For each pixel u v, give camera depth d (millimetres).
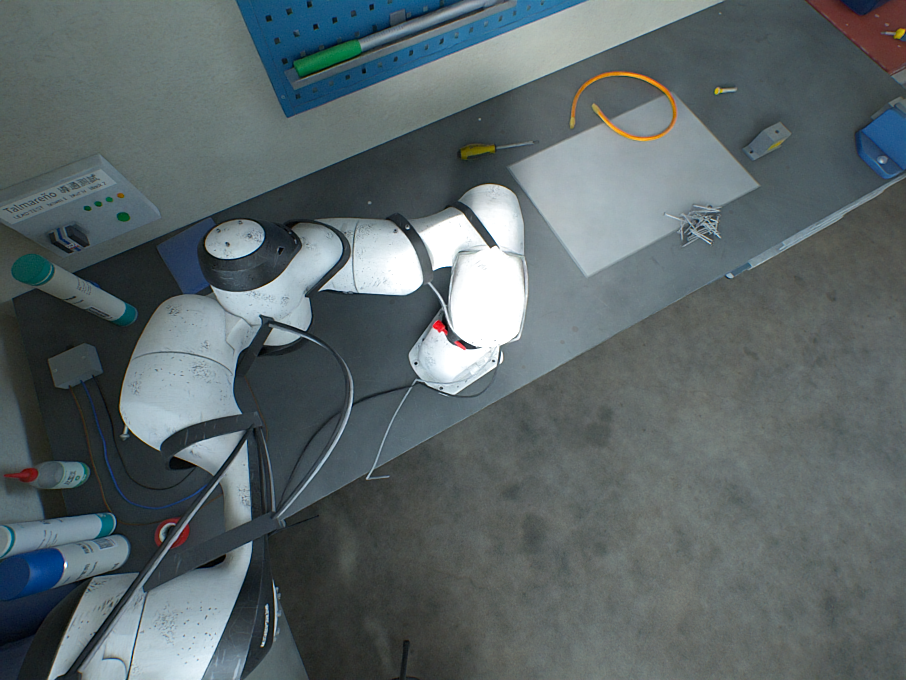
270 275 491
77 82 662
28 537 631
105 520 780
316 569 1542
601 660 1469
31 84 636
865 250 1998
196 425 431
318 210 1028
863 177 1086
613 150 1097
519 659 1466
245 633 360
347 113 962
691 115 1137
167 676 334
